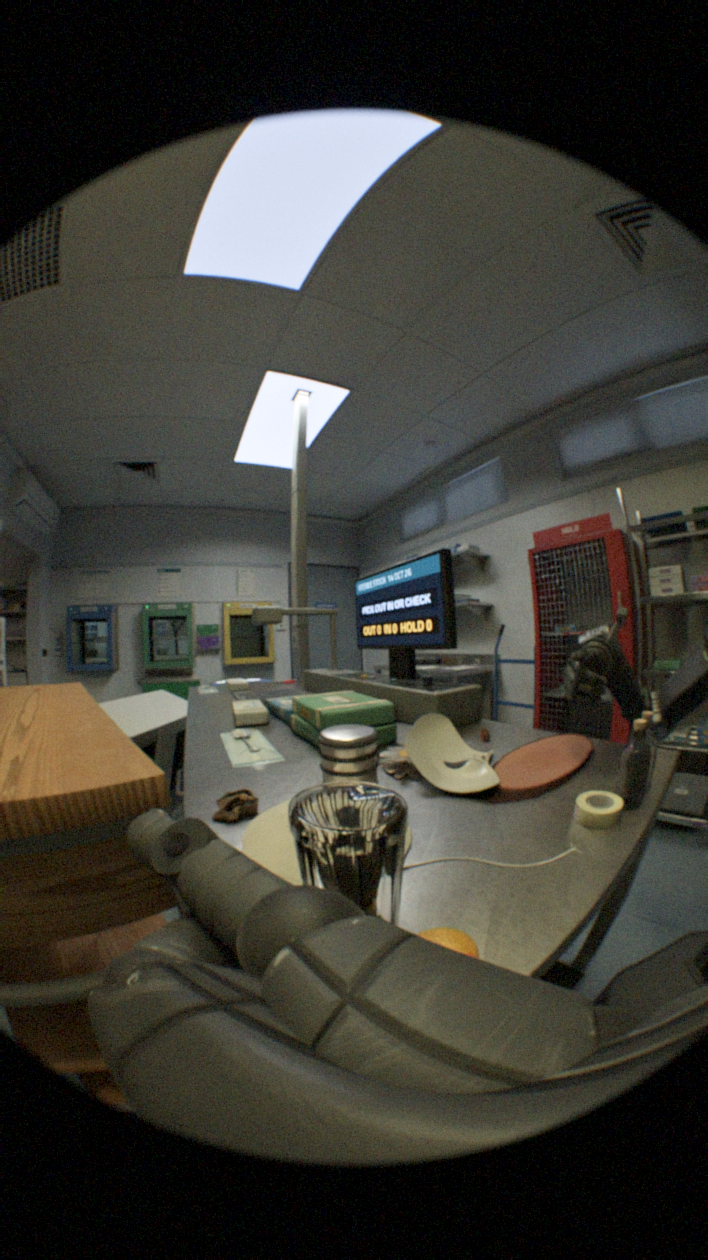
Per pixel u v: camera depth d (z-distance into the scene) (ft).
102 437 5.527
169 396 4.966
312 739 2.000
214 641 11.112
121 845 0.730
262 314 3.393
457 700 2.244
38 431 4.145
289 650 12.714
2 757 0.617
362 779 1.280
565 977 0.982
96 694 9.122
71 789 0.578
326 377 5.279
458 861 0.776
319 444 7.932
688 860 2.248
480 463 8.052
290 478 9.814
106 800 0.645
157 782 0.778
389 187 0.994
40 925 0.379
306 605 5.643
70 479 6.756
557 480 6.032
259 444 7.557
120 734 1.132
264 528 12.303
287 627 12.699
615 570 4.066
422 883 0.699
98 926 0.555
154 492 9.204
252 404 5.846
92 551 9.080
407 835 0.921
